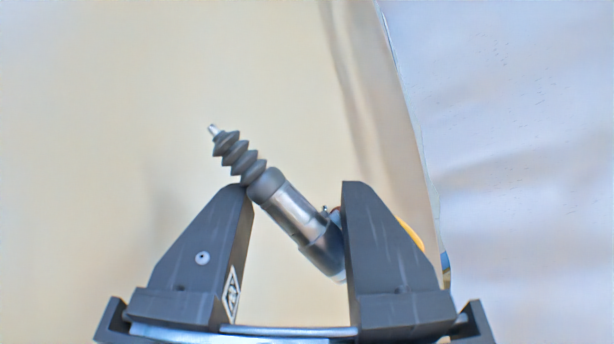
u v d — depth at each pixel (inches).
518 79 12.19
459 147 15.44
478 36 13.29
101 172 7.97
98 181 7.86
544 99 11.19
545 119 11.18
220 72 11.14
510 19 11.58
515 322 12.31
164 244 8.63
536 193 12.06
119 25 9.08
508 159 12.92
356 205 5.41
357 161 14.10
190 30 10.76
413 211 15.68
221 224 5.10
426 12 16.19
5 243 5.78
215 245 4.70
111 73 8.68
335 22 15.89
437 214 31.83
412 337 3.51
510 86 12.66
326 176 12.86
